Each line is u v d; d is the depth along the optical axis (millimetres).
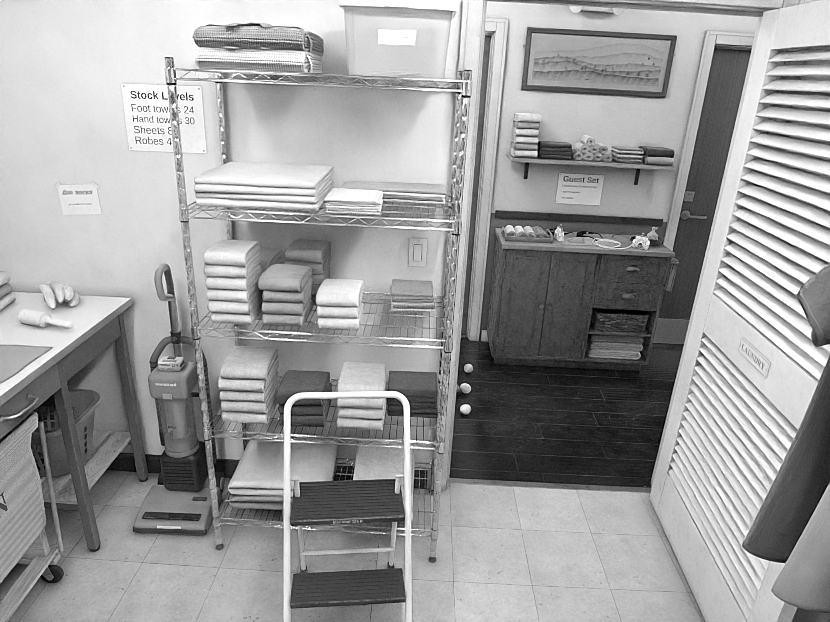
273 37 1681
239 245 2006
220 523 2307
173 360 2352
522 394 3639
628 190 3921
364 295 2418
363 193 1938
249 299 2002
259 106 2150
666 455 2585
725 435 2114
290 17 2036
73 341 2028
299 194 1844
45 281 2434
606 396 3660
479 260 4117
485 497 2725
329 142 2192
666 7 2030
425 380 2314
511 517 2607
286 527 1889
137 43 2079
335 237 2329
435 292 2225
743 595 1879
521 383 3771
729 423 2057
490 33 3623
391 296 2211
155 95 2141
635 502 2734
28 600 2075
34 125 2196
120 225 2334
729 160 2245
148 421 2679
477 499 2710
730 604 1950
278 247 2351
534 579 2283
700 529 2219
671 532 2472
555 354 3931
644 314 3902
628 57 3607
